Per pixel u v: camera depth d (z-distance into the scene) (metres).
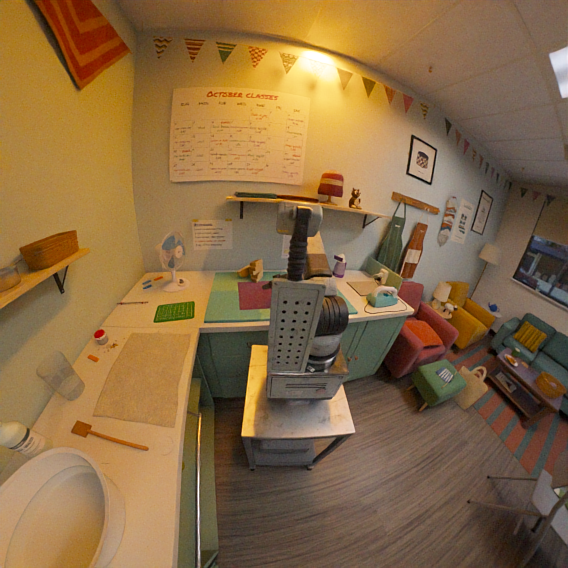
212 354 1.037
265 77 0.842
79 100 0.364
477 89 0.601
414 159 1.307
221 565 0.380
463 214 1.739
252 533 0.549
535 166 0.973
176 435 0.429
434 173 1.411
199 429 0.531
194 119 0.909
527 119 0.561
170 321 0.898
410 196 1.510
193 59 0.635
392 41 0.536
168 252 1.155
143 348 0.703
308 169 1.263
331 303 0.503
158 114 0.826
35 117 0.232
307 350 0.460
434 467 0.810
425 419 1.200
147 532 0.179
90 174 0.594
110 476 0.256
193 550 0.282
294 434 0.535
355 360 1.378
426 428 1.121
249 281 1.341
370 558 0.405
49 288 0.440
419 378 1.338
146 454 0.348
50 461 0.175
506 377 1.274
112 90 0.514
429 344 1.450
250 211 1.349
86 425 0.340
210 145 1.034
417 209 1.596
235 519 0.610
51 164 0.357
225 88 0.834
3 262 0.246
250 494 0.762
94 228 0.712
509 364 1.150
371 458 0.977
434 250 1.925
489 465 0.675
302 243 0.330
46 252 0.365
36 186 0.321
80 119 0.412
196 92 0.805
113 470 0.272
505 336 1.591
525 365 1.086
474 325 1.631
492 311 2.066
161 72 0.662
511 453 0.679
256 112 0.971
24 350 0.302
